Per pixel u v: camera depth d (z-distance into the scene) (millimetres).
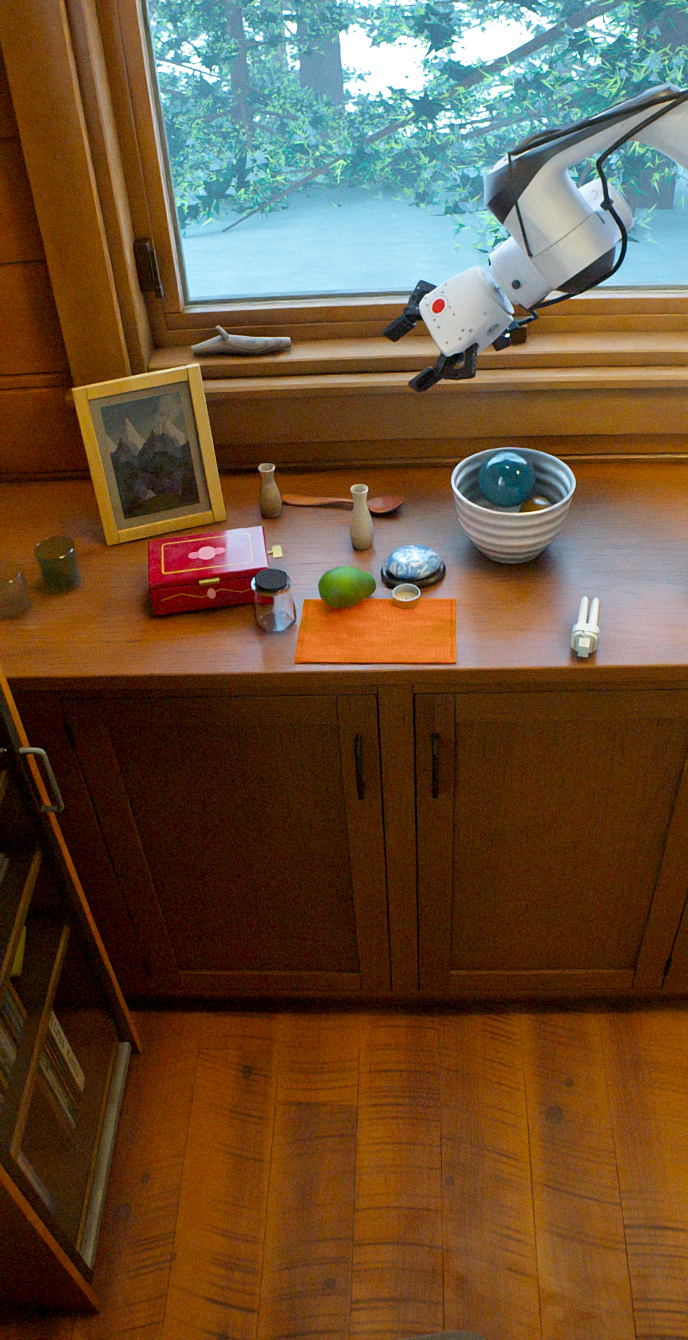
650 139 1157
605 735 1560
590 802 1658
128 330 1681
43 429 1805
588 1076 1975
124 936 1944
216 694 1528
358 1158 1891
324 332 1743
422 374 1463
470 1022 2076
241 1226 1812
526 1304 1684
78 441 1818
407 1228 1793
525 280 1376
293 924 1906
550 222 1251
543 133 1248
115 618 1576
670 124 1135
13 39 1370
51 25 1358
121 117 1522
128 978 2040
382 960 1957
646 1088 1948
